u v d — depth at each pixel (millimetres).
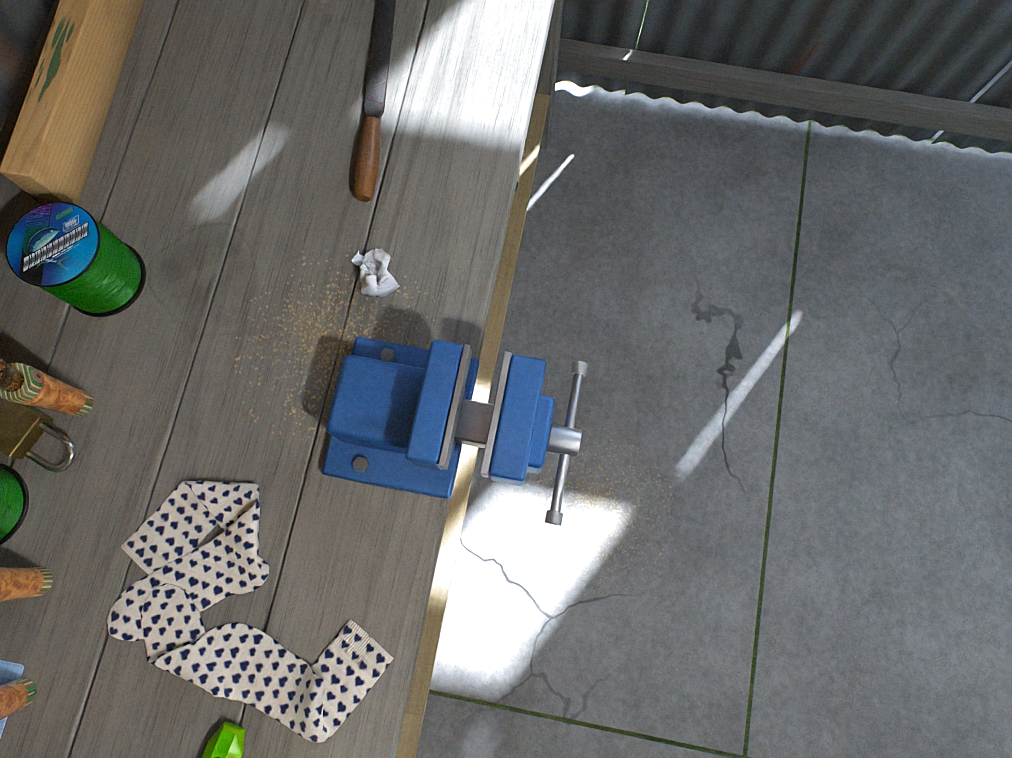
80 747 646
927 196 1760
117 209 774
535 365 601
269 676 656
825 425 1624
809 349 1667
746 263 1720
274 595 684
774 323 1683
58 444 712
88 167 782
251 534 676
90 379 728
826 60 1585
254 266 758
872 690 1489
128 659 663
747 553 1556
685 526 1570
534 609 1529
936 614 1525
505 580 1544
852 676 1495
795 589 1538
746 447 1612
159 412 720
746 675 1496
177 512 693
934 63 1539
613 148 1796
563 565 1551
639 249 1730
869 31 1489
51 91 723
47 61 732
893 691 1488
